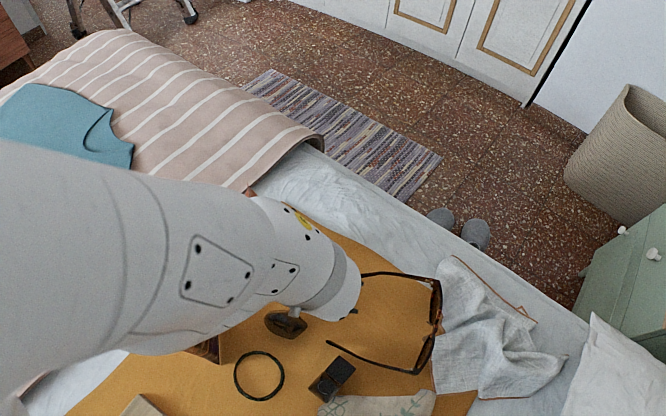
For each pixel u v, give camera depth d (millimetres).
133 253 102
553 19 1134
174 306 125
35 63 1711
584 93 1247
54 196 79
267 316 456
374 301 528
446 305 520
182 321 140
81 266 82
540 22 1175
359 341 496
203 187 172
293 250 258
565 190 1297
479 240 1090
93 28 1893
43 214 74
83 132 661
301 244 265
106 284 90
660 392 343
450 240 611
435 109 1503
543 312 531
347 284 338
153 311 114
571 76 1237
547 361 442
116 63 800
